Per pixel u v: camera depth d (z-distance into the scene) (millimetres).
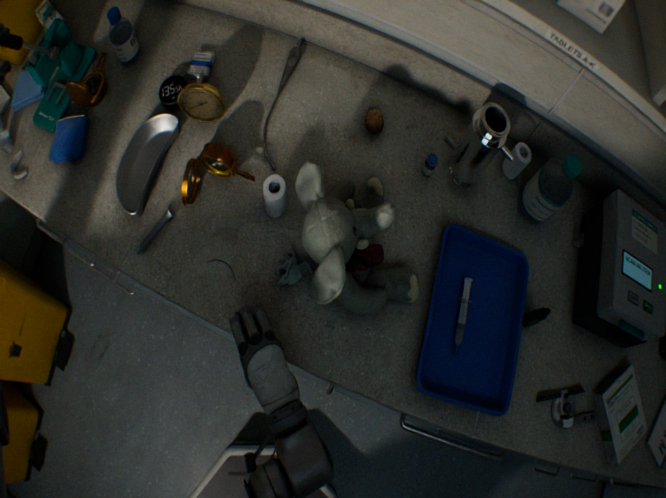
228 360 1590
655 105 399
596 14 397
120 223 778
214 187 818
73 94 774
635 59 416
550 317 813
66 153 778
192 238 786
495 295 811
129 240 771
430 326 778
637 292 679
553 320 812
